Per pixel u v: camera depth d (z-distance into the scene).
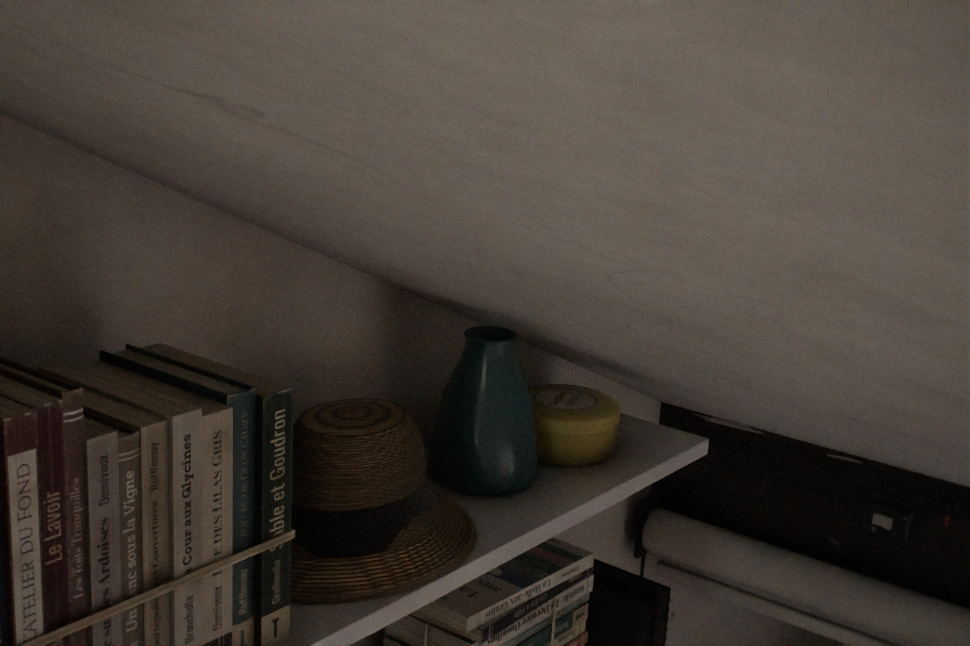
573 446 1.385
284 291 1.241
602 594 1.547
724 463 1.827
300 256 1.248
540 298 1.052
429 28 0.407
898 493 1.684
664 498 1.883
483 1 0.365
